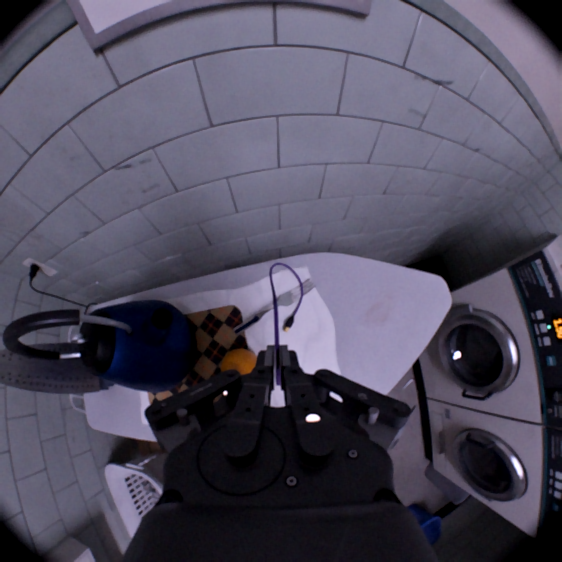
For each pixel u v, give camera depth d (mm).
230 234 448
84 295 487
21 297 233
